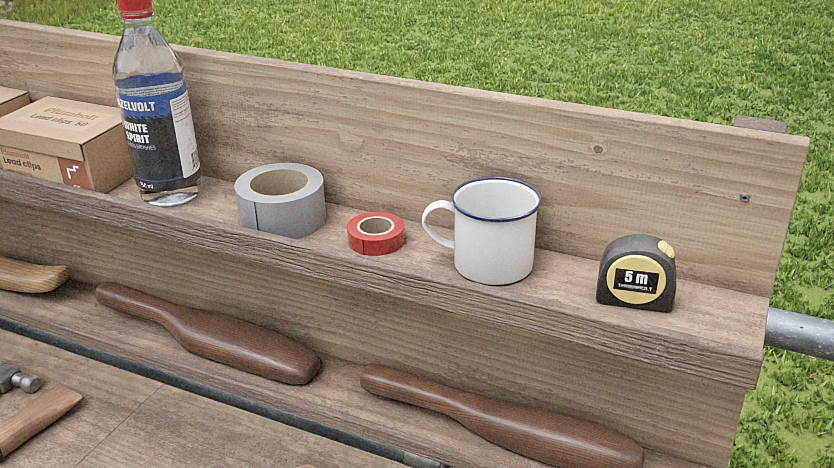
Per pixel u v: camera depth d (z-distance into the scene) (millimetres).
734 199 750
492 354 967
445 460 929
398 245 864
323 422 989
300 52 13338
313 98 897
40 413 1269
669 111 10904
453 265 838
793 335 982
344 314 1040
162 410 1315
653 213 791
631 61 12726
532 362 947
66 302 1200
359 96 870
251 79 920
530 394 972
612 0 15758
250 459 1222
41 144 960
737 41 13528
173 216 901
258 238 860
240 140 972
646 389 896
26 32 1036
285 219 872
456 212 794
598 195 807
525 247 792
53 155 962
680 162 755
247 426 1281
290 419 1479
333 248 837
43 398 1306
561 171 811
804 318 988
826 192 8941
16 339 1481
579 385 933
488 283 802
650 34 13778
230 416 1301
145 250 1147
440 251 862
